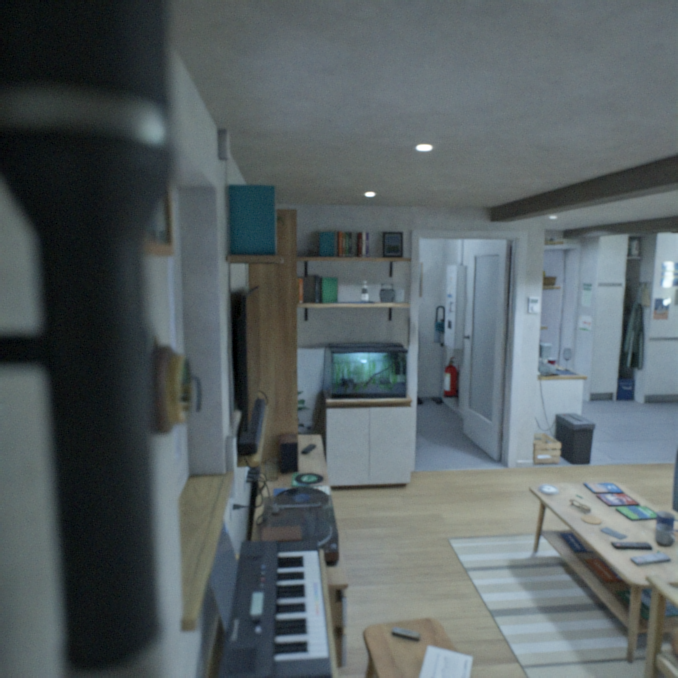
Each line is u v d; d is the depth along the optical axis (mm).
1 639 451
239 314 2659
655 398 6940
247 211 2089
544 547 3362
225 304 2073
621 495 3121
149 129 369
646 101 1536
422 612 2737
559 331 7558
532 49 1170
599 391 6976
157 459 988
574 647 2483
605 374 6952
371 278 4353
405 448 4195
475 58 1222
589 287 6931
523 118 1720
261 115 1699
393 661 1767
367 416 4129
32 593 506
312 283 4312
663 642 2519
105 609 410
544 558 3236
